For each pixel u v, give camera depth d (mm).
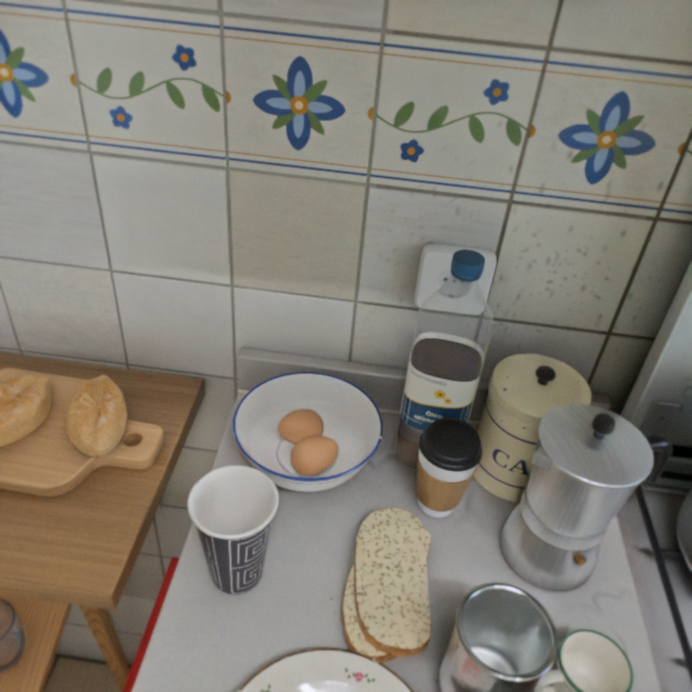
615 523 738
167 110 662
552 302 749
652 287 722
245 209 721
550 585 656
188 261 772
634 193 659
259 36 608
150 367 886
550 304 750
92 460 734
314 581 655
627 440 591
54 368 872
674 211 665
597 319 756
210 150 683
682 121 611
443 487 679
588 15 566
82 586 633
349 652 584
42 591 637
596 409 626
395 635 588
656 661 659
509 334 783
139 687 565
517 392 691
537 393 691
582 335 772
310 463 723
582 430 593
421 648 583
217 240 749
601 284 727
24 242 782
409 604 613
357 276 759
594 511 585
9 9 619
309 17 593
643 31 569
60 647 1437
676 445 827
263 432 783
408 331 797
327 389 809
